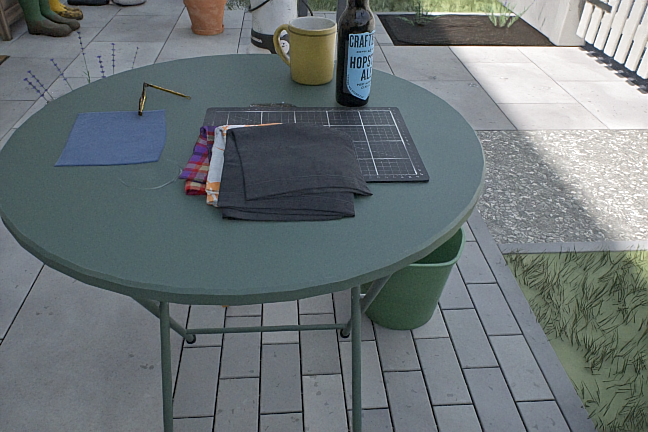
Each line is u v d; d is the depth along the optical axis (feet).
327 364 4.206
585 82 9.479
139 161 2.184
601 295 4.959
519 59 10.405
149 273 1.632
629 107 8.610
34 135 2.350
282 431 3.719
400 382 4.084
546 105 8.578
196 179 2.014
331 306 4.733
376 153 2.282
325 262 1.698
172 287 1.587
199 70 3.061
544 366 4.244
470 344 4.417
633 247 5.554
